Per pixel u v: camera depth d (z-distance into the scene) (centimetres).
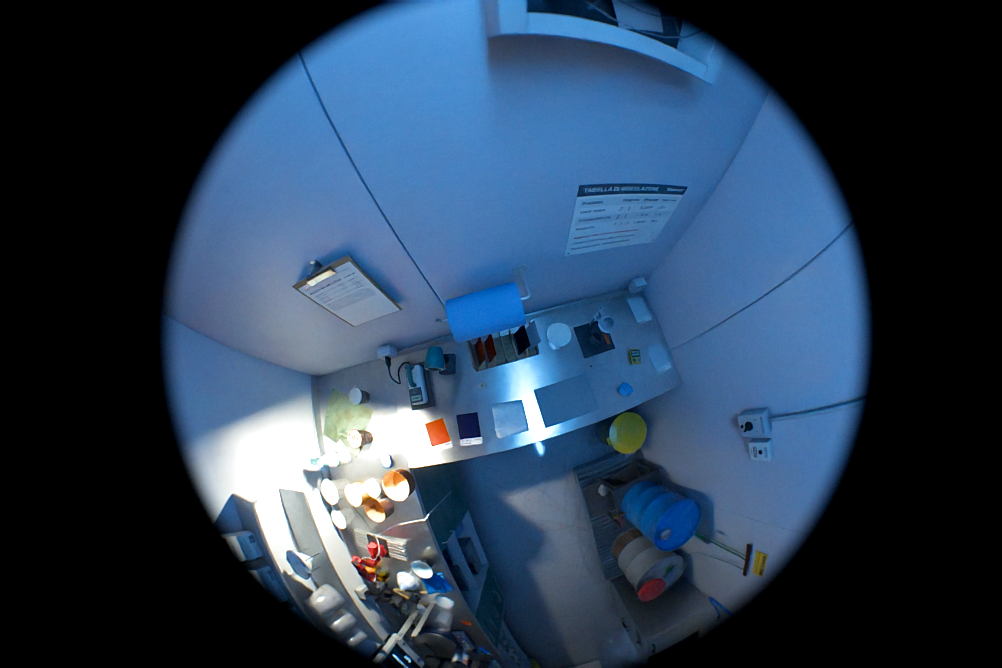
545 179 44.6
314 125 16.1
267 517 34.6
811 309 26.6
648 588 64.9
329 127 18.1
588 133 33.9
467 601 79.1
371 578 53.1
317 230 35.3
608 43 11.1
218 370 38.1
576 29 9.6
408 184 36.3
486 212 50.1
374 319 77.4
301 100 10.5
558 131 33.1
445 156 33.4
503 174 41.0
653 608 60.0
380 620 42.8
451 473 145.6
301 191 25.3
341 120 18.3
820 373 24.0
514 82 22.2
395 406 103.6
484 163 37.3
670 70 16.4
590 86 23.4
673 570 73.5
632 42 10.0
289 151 17.0
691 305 84.8
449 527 104.2
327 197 30.0
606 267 90.5
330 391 106.3
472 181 40.8
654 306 114.0
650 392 101.4
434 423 100.6
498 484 165.6
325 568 38.3
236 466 32.5
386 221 42.6
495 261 69.3
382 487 88.7
